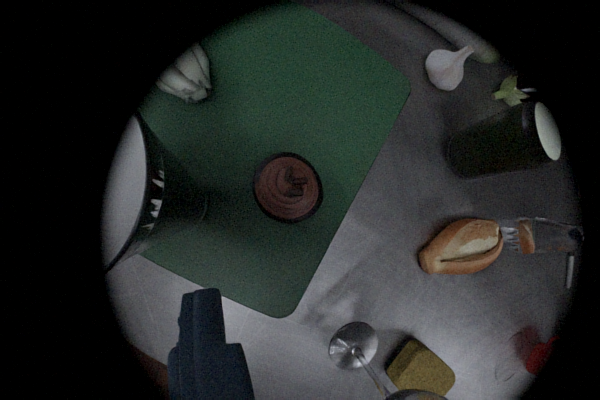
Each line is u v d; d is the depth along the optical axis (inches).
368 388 11.30
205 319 1.99
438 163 11.75
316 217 9.35
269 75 8.36
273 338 9.60
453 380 11.41
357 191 9.89
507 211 13.80
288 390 9.94
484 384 14.51
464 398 13.91
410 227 11.42
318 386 10.40
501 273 13.97
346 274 10.48
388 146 10.75
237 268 8.50
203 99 7.66
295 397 10.07
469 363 13.67
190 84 6.43
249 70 8.10
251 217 8.56
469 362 13.66
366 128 9.80
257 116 8.36
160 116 7.20
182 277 8.31
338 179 9.55
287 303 9.20
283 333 9.72
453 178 12.13
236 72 7.95
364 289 10.83
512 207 13.96
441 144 11.75
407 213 11.31
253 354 9.35
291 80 8.65
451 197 12.16
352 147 9.65
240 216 8.43
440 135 11.70
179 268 7.83
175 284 8.23
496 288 13.91
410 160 11.18
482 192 12.93
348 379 10.89
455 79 10.26
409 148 11.13
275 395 9.76
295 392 10.05
